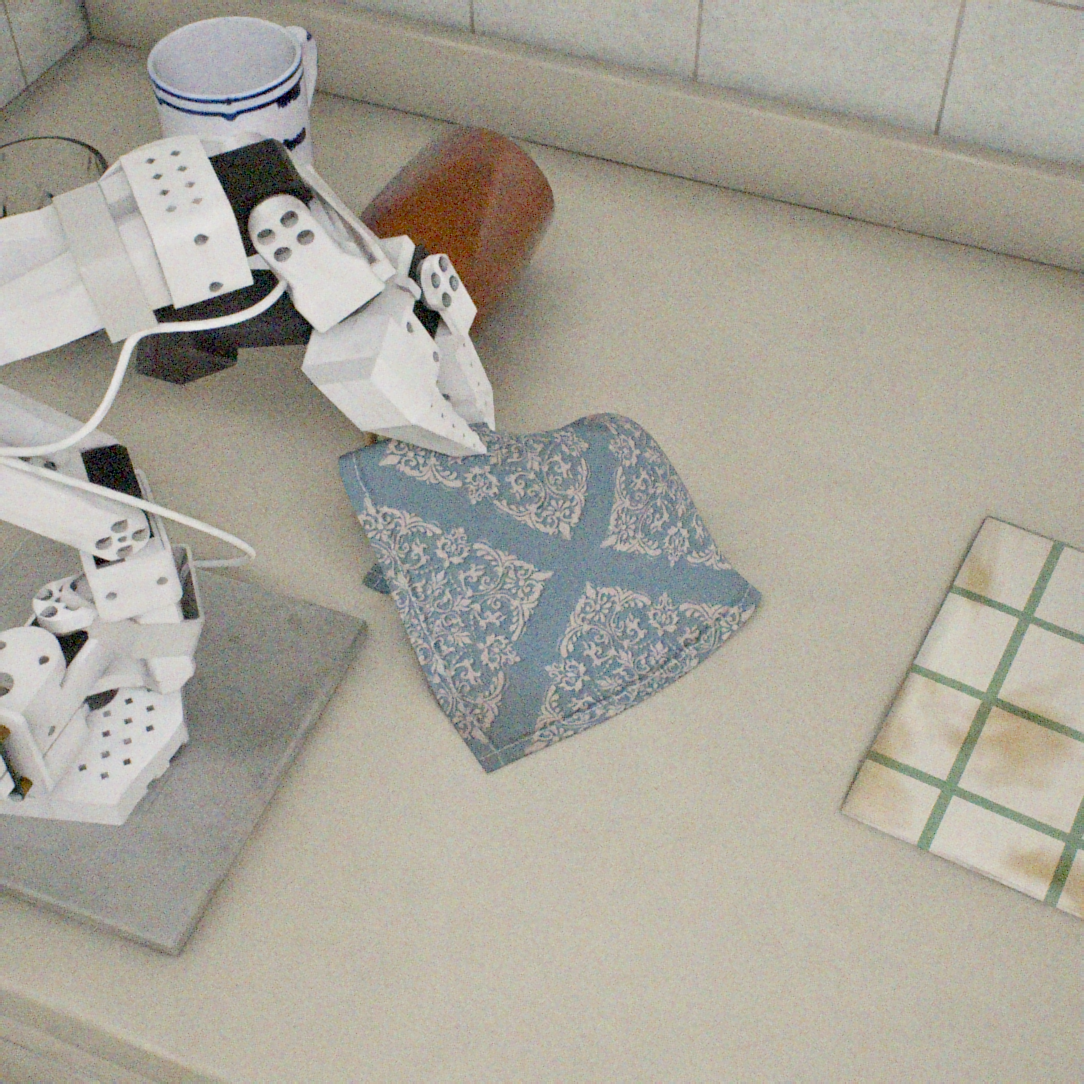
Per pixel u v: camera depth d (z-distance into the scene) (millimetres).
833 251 948
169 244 524
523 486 686
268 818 684
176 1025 620
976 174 914
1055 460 828
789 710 721
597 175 1001
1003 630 747
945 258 943
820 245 952
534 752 706
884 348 889
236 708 710
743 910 653
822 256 945
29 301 520
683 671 734
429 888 660
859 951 640
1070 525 797
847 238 957
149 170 543
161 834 666
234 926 649
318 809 686
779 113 940
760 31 929
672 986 630
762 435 842
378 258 567
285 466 828
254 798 678
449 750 707
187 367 627
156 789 681
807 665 738
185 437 843
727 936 645
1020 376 873
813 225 965
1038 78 882
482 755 704
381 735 713
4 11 1029
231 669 725
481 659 727
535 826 680
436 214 824
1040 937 644
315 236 545
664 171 999
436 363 619
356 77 1044
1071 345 890
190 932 644
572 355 886
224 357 619
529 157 867
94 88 1071
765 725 715
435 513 701
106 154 1019
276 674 723
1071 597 762
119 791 663
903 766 696
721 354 886
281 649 733
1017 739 707
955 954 639
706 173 987
